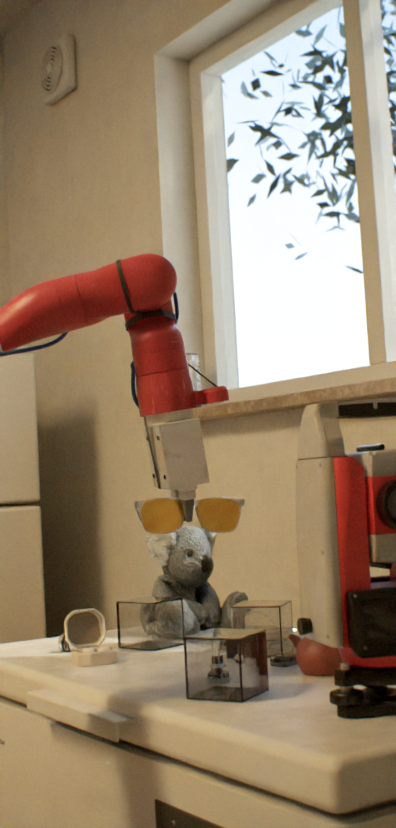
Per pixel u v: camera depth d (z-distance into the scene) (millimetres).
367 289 2102
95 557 2854
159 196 2571
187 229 2600
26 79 3229
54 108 3062
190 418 1399
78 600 2940
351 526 1155
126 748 1343
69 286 1366
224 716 1205
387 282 2079
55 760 1504
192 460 1369
